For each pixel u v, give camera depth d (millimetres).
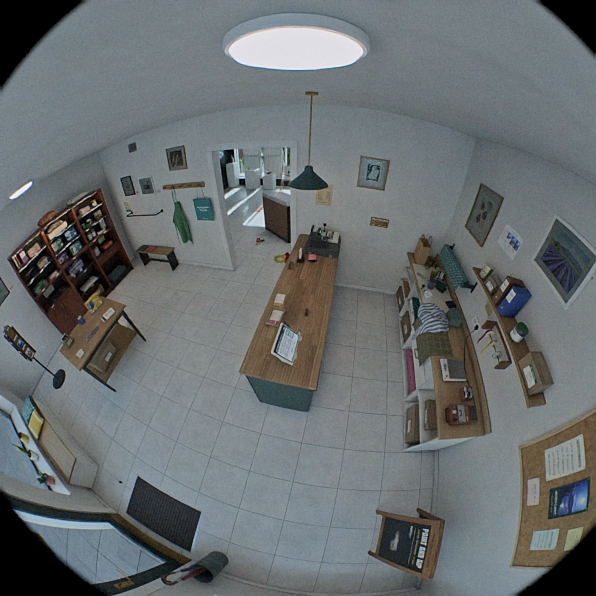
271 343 1747
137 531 720
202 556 777
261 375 1532
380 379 2447
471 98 446
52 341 2008
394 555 732
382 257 3101
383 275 3322
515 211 1214
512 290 1089
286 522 1241
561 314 730
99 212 2760
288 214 4132
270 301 2092
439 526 679
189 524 1042
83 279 2745
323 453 1809
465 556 432
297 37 205
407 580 570
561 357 665
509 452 793
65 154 797
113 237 3251
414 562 549
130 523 782
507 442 860
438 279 2439
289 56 277
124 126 1007
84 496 645
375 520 1235
